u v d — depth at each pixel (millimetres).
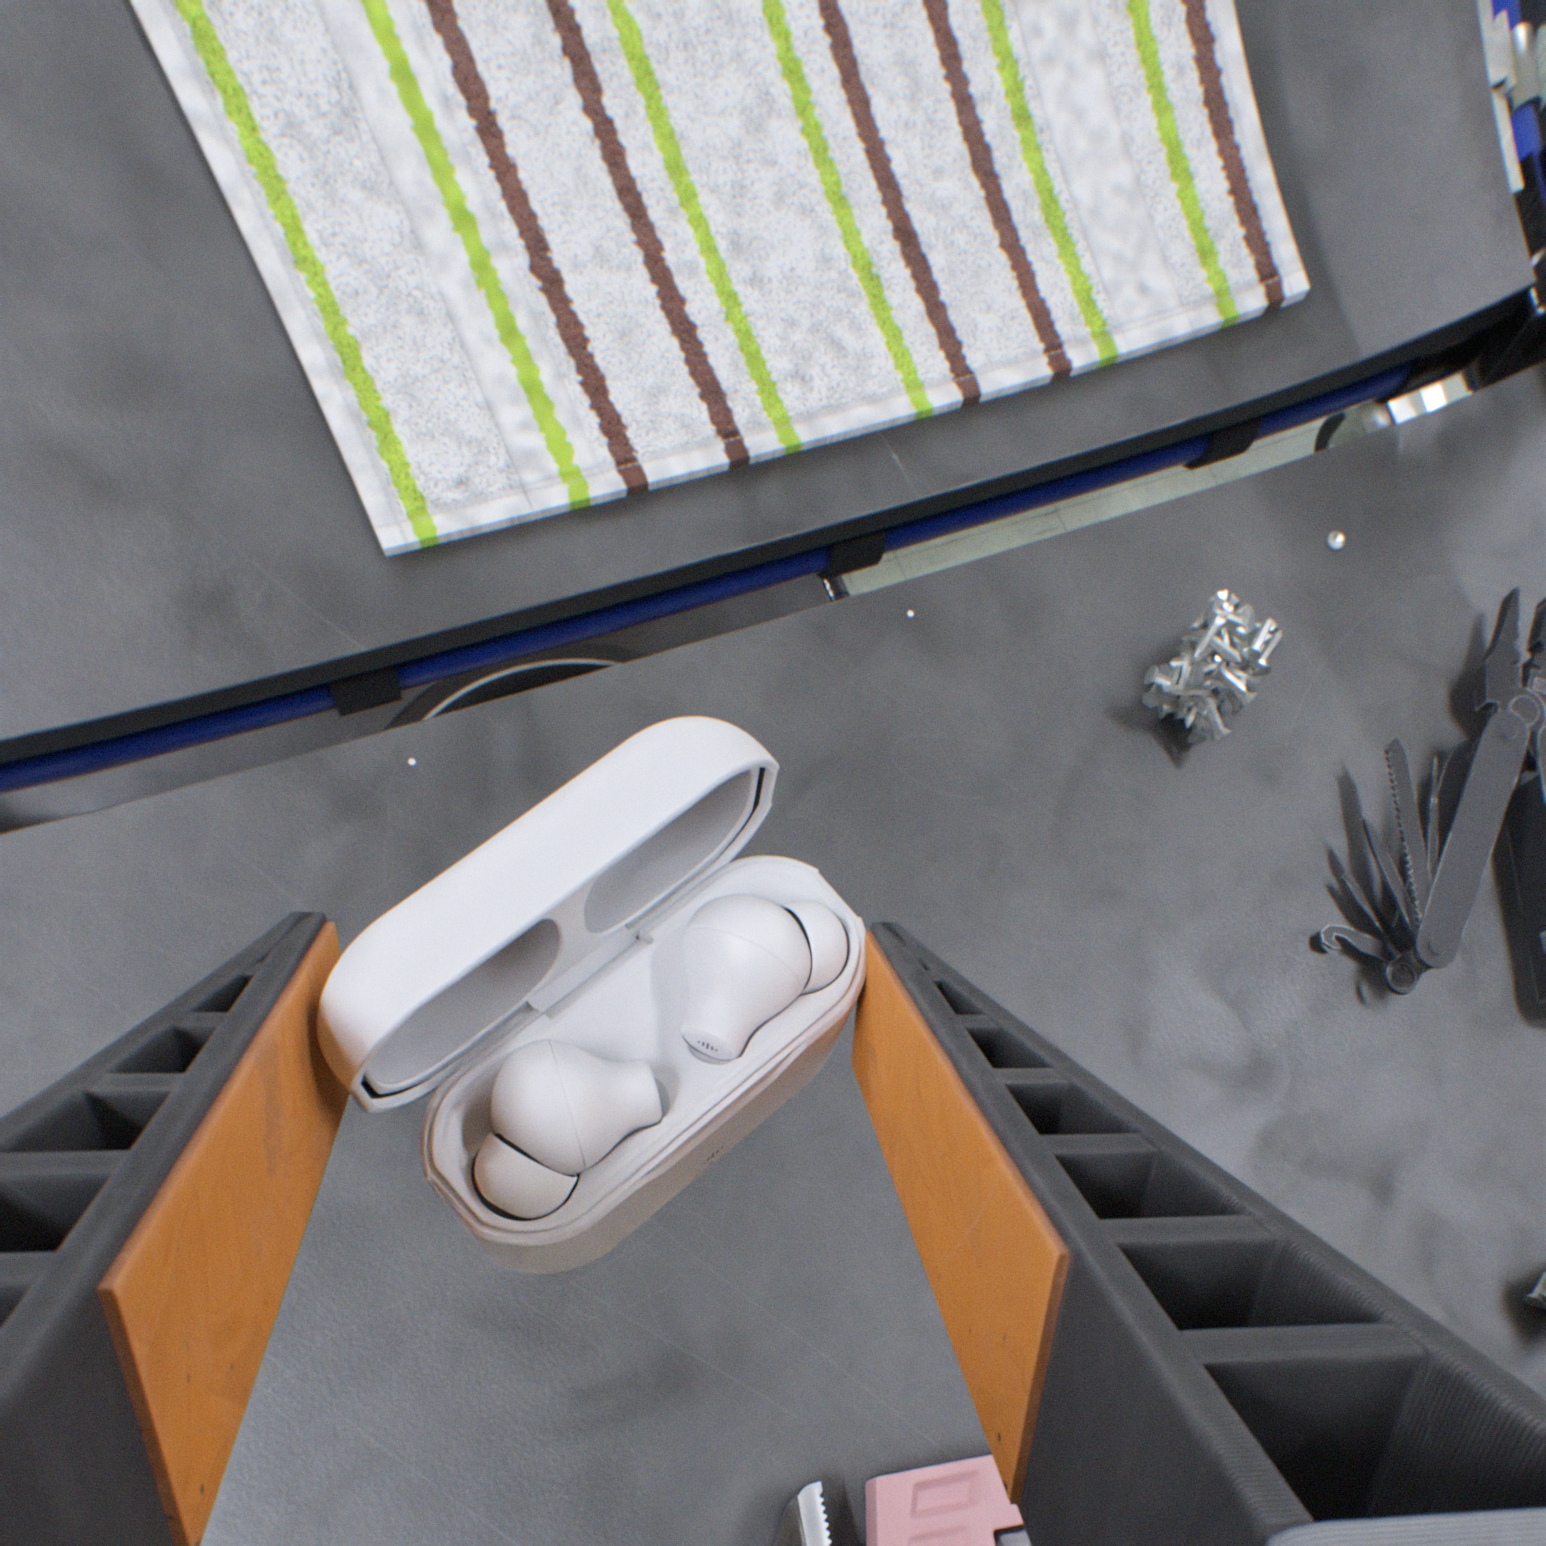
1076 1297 91
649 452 469
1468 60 566
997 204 515
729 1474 417
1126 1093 467
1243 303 530
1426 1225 481
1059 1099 119
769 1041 152
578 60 487
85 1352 79
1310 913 495
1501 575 538
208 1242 100
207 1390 99
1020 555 497
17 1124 97
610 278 477
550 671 1206
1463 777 517
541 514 459
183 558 434
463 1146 145
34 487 428
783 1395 424
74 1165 93
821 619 476
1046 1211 97
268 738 1183
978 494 506
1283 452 1649
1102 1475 87
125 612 427
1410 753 516
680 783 138
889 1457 428
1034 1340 97
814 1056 165
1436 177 559
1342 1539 65
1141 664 499
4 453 429
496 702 446
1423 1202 483
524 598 455
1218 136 538
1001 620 490
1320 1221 473
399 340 457
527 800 442
